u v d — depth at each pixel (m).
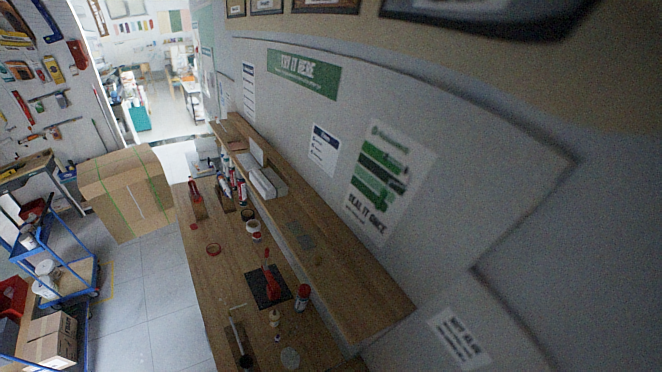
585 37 0.185
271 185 0.901
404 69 0.416
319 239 0.816
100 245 2.496
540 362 0.336
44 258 2.336
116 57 6.905
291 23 0.665
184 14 6.726
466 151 0.364
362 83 0.515
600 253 0.224
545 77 0.214
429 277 0.548
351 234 0.778
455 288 0.487
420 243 0.542
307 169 0.927
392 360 0.804
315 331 1.085
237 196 1.696
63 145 2.277
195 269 1.261
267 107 1.059
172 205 2.599
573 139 0.214
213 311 1.114
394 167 0.534
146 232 2.628
